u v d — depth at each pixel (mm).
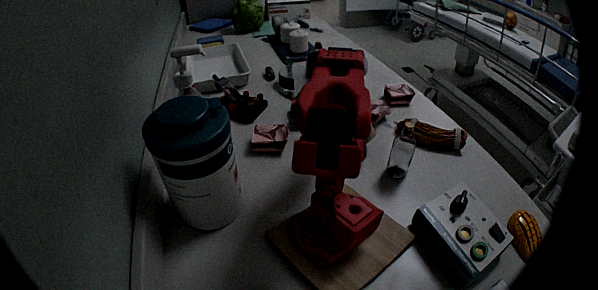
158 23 724
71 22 228
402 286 257
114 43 363
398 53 3206
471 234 256
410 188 405
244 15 1094
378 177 438
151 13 641
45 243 119
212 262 319
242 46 1015
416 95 653
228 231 367
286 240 335
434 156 460
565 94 774
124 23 418
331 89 260
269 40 1040
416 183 412
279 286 285
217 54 926
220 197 344
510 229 265
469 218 285
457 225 281
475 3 5402
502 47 1232
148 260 263
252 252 334
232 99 630
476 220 277
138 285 218
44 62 174
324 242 315
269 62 874
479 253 230
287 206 404
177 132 301
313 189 431
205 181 320
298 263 302
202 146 297
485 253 222
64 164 183
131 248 267
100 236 206
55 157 171
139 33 513
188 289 278
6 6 115
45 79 174
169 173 310
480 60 2966
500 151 1548
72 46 230
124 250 247
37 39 163
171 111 321
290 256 312
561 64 948
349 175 195
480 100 1709
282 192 430
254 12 1096
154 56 634
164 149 288
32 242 104
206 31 1192
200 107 326
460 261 233
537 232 224
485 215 279
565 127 884
